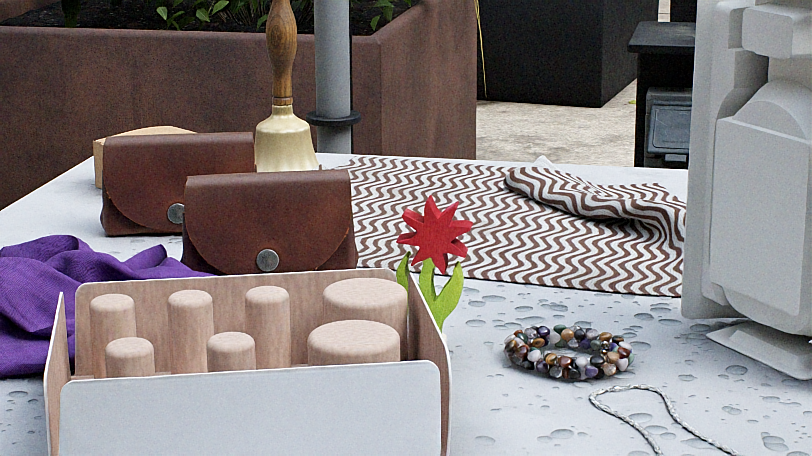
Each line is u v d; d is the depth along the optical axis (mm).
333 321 887
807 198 889
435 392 798
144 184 1197
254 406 786
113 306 876
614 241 1180
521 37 5191
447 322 1019
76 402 773
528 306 1046
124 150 1193
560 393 904
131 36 2497
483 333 999
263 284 927
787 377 924
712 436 845
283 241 1087
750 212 932
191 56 2484
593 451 828
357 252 1110
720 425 858
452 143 3041
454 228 932
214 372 779
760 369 936
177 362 892
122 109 2534
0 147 2598
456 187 1332
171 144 1196
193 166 1199
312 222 1089
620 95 5360
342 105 1751
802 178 889
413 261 942
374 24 2636
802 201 892
